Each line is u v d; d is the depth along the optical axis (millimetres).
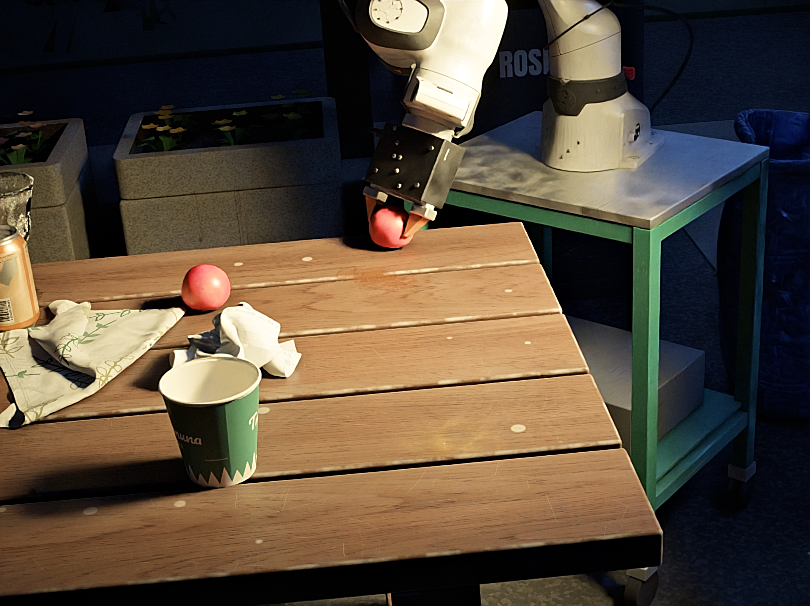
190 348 1368
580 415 1216
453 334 1394
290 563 1029
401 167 1609
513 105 2988
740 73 5056
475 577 1040
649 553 1043
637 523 1049
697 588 2123
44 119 5082
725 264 2579
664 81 5012
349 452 1181
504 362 1326
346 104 3572
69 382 1341
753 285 2138
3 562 1053
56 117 5097
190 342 1386
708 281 3251
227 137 3073
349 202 3484
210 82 5447
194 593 1026
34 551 1065
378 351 1368
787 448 2503
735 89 4850
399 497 1107
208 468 1127
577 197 1902
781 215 2425
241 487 1138
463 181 2000
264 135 3242
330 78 3539
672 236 3542
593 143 1995
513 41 2928
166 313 1472
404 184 1600
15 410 1294
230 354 1305
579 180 1970
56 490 1151
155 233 3024
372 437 1203
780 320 2491
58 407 1282
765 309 2495
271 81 5394
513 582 2172
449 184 1603
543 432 1192
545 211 1918
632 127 2037
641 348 1891
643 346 1888
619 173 1989
